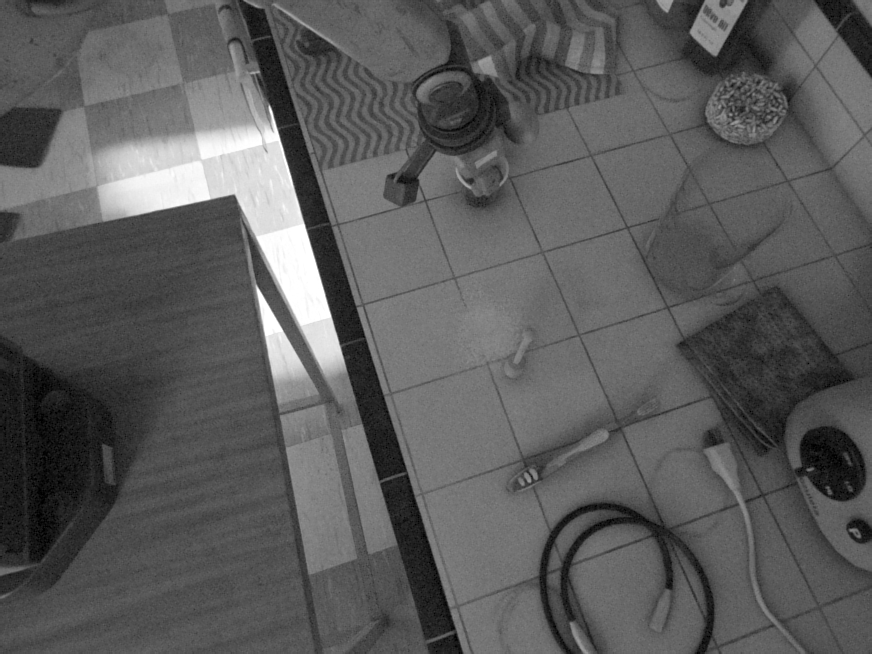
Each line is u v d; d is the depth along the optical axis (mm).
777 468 634
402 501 615
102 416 594
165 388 627
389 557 1452
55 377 582
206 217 700
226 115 1911
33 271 672
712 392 657
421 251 719
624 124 791
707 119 787
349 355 670
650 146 779
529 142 723
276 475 597
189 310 658
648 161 770
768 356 670
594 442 625
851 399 563
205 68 1978
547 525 610
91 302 660
